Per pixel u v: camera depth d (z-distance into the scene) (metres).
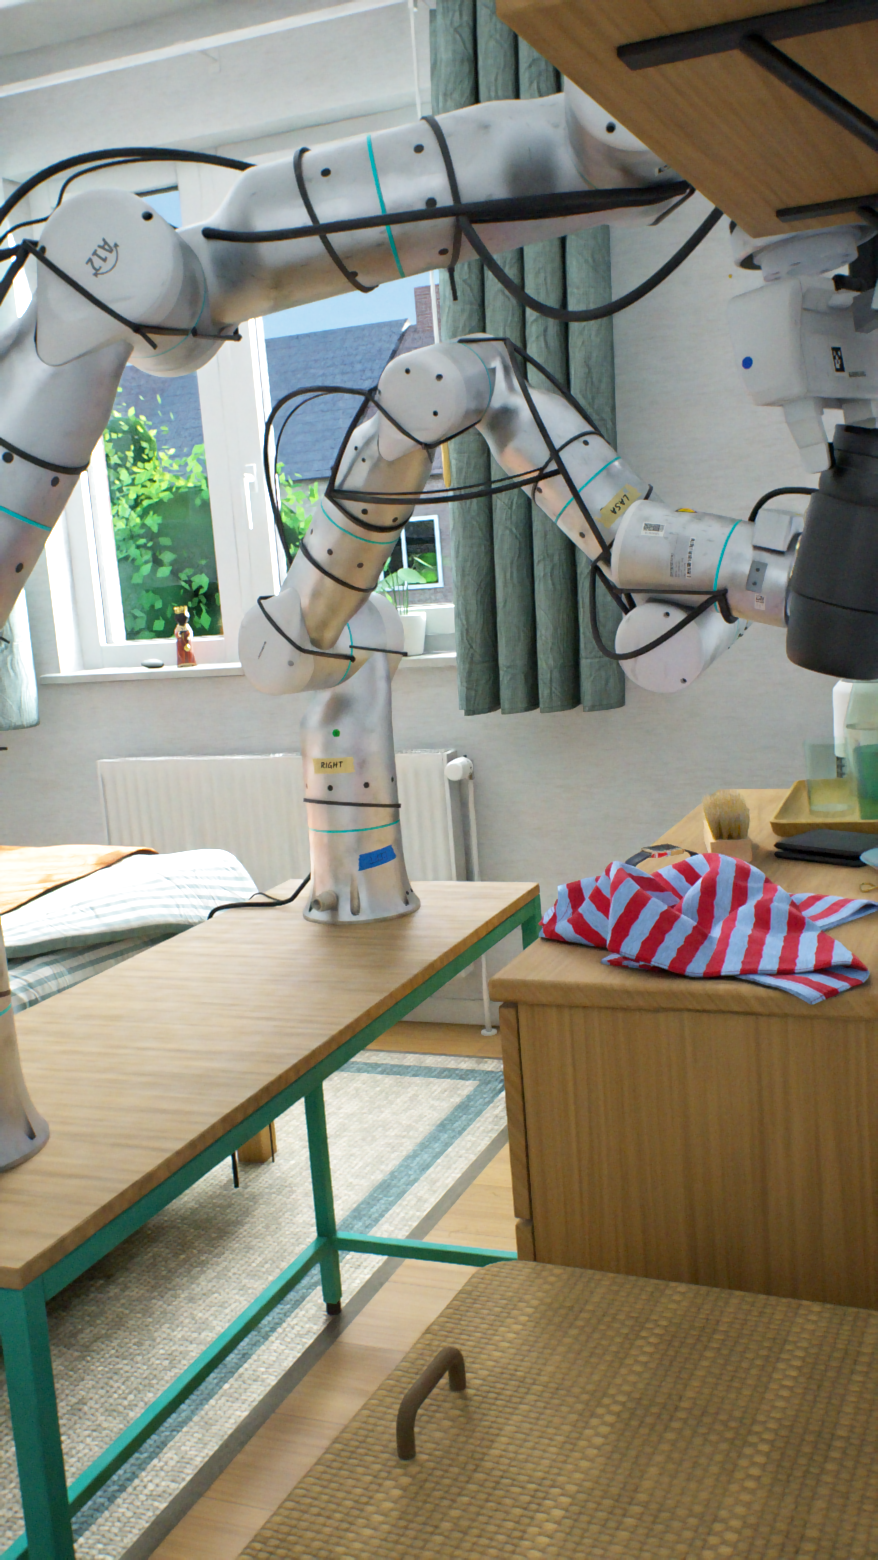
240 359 3.711
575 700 3.304
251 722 3.785
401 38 3.336
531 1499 0.885
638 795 3.424
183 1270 2.494
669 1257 1.258
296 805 3.663
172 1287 2.438
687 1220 1.246
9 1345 1.040
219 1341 2.000
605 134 0.967
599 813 3.468
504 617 3.245
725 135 0.676
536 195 1.009
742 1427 0.940
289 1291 2.161
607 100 0.608
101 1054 1.474
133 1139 1.245
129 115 3.626
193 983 1.703
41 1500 1.054
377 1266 2.453
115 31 3.602
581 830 3.492
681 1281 1.258
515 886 2.063
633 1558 0.828
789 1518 0.851
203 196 3.696
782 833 1.745
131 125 3.628
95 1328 2.325
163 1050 1.471
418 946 1.786
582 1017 1.251
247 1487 1.902
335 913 1.931
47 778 4.061
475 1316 1.100
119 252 1.028
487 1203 2.667
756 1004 1.183
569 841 3.508
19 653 3.826
